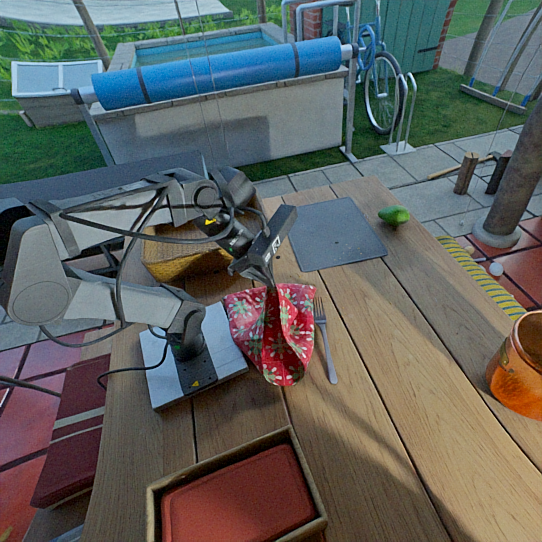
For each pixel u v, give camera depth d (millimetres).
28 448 1346
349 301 771
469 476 511
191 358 669
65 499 783
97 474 558
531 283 1704
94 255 1873
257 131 2712
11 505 1234
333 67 2255
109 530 507
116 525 509
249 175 2747
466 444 541
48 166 3209
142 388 661
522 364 497
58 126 3974
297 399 619
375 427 572
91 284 433
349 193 1087
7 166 3262
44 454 1325
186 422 606
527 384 505
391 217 918
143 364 700
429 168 2581
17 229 338
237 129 2660
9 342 1727
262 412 608
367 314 740
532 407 527
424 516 483
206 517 467
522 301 1630
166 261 804
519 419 562
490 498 494
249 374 663
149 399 643
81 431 841
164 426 604
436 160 2658
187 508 476
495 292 936
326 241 925
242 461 513
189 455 566
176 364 662
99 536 505
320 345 695
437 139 2913
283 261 886
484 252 1893
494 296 925
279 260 890
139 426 608
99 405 887
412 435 557
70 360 1615
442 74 4135
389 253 872
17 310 359
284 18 2803
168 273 839
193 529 460
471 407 581
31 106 3849
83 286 420
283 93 2562
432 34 3987
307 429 580
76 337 1711
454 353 656
